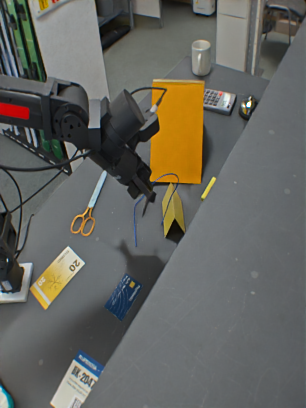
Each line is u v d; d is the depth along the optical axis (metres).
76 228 0.797
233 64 2.842
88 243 0.764
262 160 0.523
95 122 0.476
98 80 2.146
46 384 0.562
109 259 0.730
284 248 0.412
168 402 0.312
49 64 1.735
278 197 0.469
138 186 0.577
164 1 4.648
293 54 0.763
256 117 0.601
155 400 0.314
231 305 0.372
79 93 0.478
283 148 0.538
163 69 3.185
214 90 1.114
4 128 2.735
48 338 0.620
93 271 0.713
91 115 0.483
